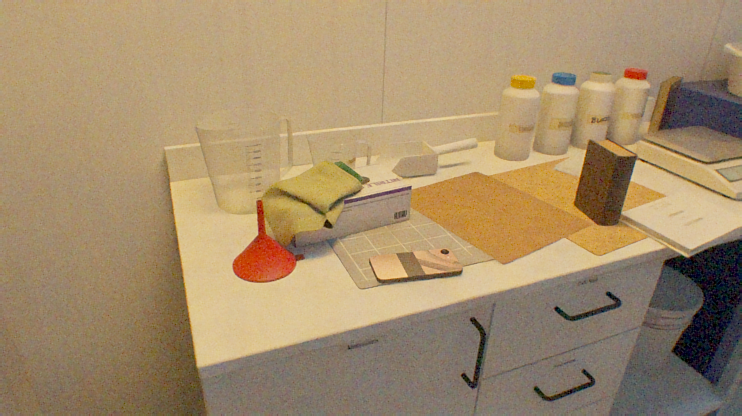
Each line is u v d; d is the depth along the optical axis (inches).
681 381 60.70
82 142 40.42
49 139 39.36
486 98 53.87
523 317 34.89
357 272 31.94
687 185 45.98
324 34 44.17
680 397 58.42
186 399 56.29
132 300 48.34
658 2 57.22
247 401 28.39
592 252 34.76
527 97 47.23
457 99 52.51
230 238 35.54
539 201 41.73
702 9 60.42
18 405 32.98
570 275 32.90
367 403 32.51
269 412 29.45
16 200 40.36
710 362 63.79
